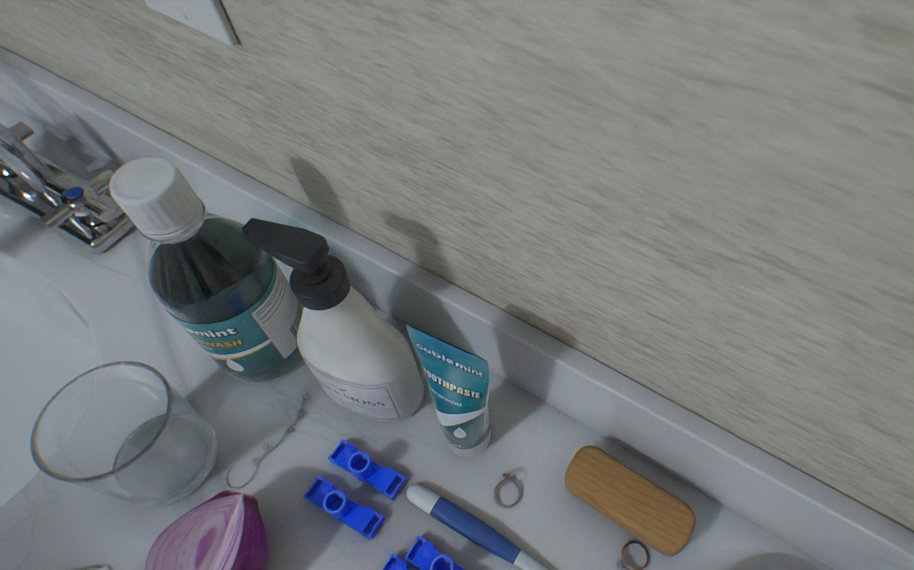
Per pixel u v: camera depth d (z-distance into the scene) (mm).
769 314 324
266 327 489
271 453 517
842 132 228
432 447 521
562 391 502
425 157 385
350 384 470
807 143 238
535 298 446
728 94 240
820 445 391
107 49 512
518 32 272
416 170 402
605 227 342
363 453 490
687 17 226
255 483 505
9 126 701
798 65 218
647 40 241
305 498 499
